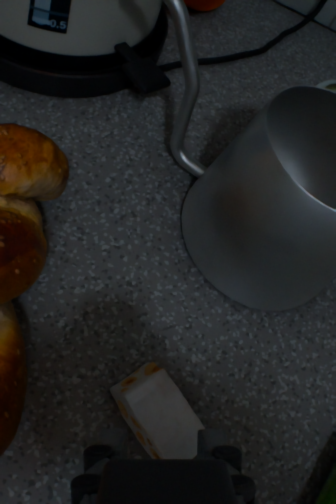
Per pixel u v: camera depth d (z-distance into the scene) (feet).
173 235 1.054
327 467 0.916
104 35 1.044
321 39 1.622
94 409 0.836
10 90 1.100
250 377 0.956
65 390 0.836
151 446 0.784
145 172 1.108
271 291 0.958
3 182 0.782
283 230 0.823
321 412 0.968
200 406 0.898
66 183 0.933
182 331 0.957
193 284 1.013
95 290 0.940
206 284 1.023
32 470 0.759
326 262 0.872
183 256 1.037
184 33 0.847
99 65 1.121
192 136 1.206
